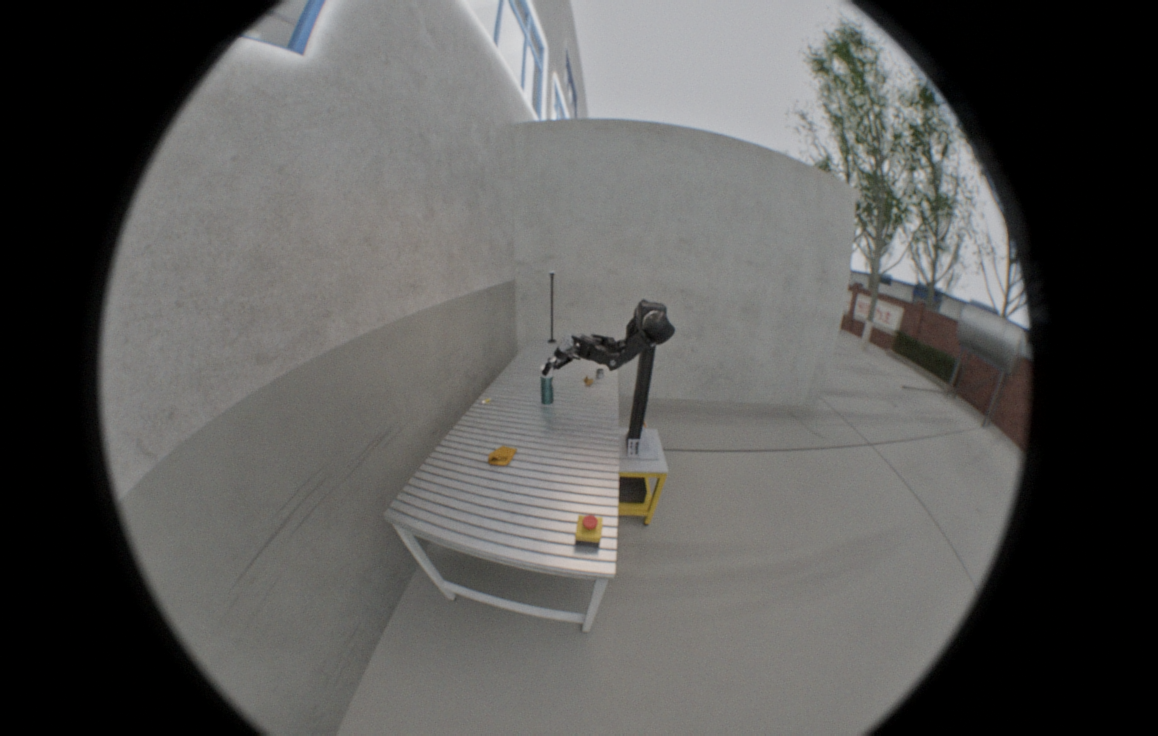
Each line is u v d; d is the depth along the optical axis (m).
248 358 0.380
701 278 2.307
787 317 2.280
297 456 0.540
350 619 0.574
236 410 0.343
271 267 0.409
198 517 0.171
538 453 0.986
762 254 2.083
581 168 2.038
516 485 0.835
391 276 0.937
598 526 0.639
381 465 0.943
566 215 2.250
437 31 0.546
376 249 0.819
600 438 1.073
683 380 2.765
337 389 0.720
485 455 0.962
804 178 1.615
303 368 0.574
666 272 2.343
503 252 2.172
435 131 0.929
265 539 0.361
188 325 0.192
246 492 0.340
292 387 0.534
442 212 1.203
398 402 1.067
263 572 0.312
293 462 0.522
